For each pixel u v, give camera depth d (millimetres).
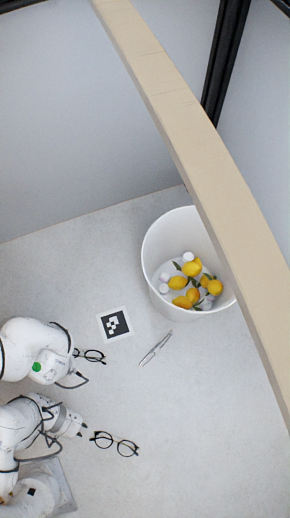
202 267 984
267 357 181
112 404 902
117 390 914
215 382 918
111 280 1009
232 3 454
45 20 430
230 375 923
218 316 975
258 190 715
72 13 435
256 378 919
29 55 481
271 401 898
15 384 916
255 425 878
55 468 833
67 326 968
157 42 256
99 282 1008
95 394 910
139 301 990
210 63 617
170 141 223
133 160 887
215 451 859
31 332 563
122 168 906
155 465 849
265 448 857
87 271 1018
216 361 936
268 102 550
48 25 441
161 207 1081
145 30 262
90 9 438
